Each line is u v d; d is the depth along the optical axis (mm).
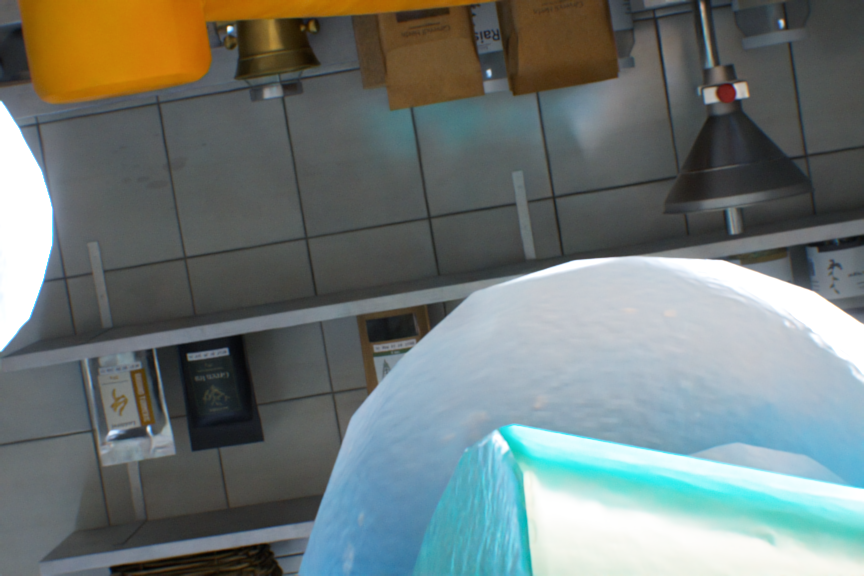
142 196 3225
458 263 3195
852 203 3137
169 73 844
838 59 3118
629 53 3142
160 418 3131
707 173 2630
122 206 3230
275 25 2638
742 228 2822
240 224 3217
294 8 983
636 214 3165
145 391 3112
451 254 3195
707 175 2629
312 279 3217
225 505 3263
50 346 3099
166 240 3229
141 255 3235
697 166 2649
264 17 977
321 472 3245
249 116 3199
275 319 3004
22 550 3298
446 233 3192
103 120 3219
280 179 3205
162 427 3134
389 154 3187
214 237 3222
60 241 3243
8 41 2638
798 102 3132
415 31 2614
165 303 3239
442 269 3198
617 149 3158
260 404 3246
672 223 3162
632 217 3166
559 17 2579
